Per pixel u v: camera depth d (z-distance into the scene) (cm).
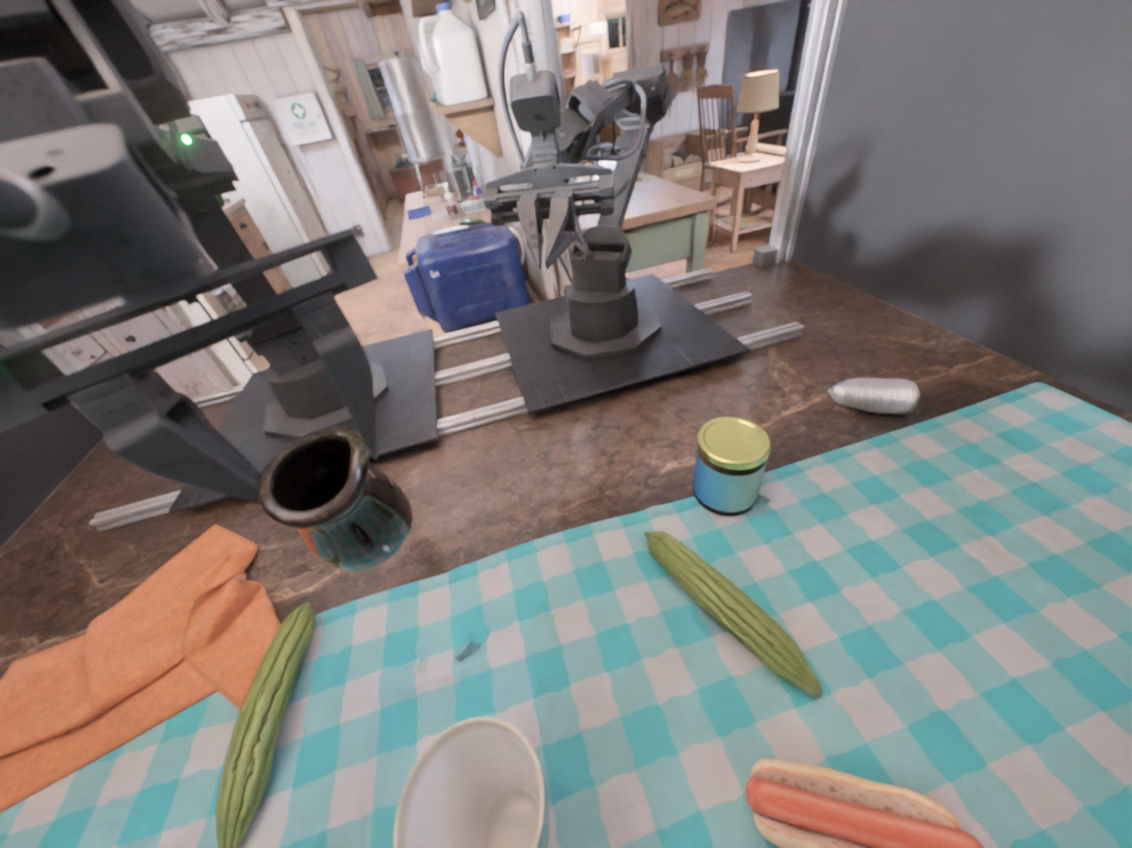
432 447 64.2
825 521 45.4
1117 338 50.1
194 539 56.5
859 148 74.3
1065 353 55.0
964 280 64.1
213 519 58.9
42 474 68.2
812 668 35.2
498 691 37.2
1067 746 29.5
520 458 59.6
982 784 28.7
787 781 28.3
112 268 9.9
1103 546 39.4
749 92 276.0
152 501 60.8
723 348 69.0
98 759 37.5
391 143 671.0
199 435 20.7
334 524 21.9
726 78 453.0
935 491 46.3
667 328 76.4
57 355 72.6
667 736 33.1
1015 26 51.2
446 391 75.6
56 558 57.4
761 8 423.8
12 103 12.7
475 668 38.6
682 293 92.3
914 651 35.1
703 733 32.9
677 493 51.1
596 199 49.3
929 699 32.6
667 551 41.6
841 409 58.1
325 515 20.2
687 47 427.8
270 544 54.0
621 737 33.5
